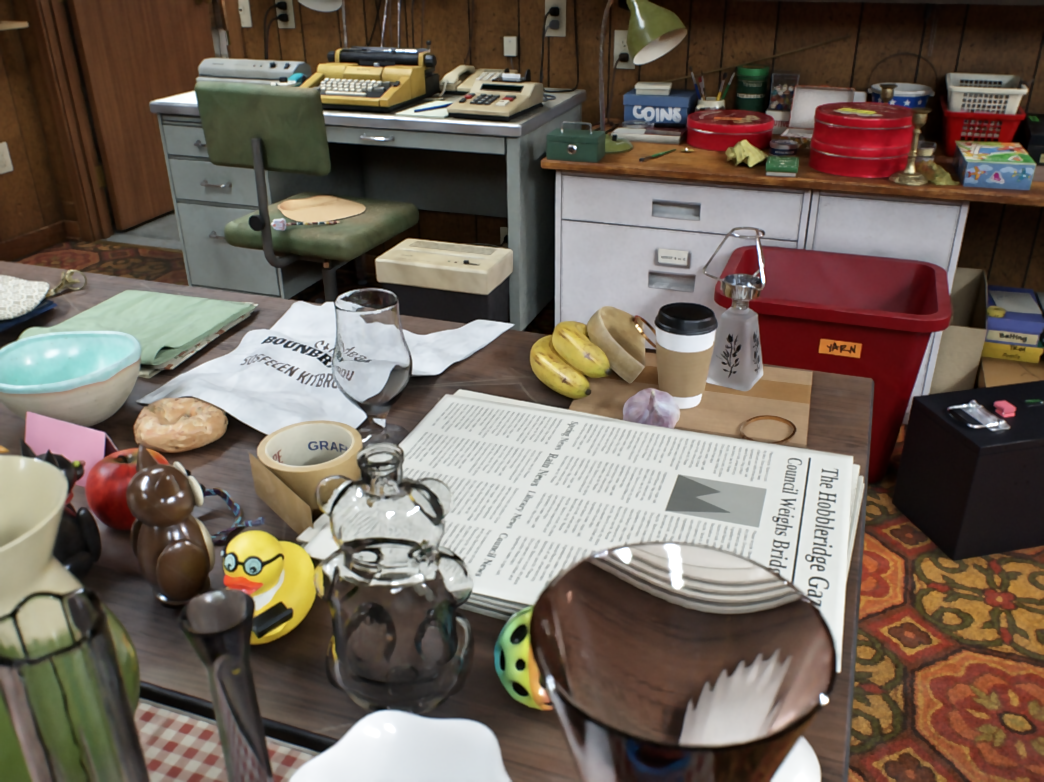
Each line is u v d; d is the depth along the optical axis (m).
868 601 1.859
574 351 1.019
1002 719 1.583
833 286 2.371
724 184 2.395
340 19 3.197
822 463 0.869
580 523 0.785
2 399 0.943
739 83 2.762
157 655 0.684
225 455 0.941
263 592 0.681
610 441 0.909
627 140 2.607
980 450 1.850
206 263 3.049
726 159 2.477
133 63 4.029
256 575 0.664
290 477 0.825
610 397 1.039
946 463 1.957
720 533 0.771
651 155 2.488
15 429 0.994
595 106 3.024
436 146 2.586
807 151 2.553
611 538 0.766
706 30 2.809
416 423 0.998
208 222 2.974
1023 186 2.170
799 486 0.834
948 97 2.545
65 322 1.222
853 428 0.979
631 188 2.485
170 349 1.138
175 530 0.704
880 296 2.340
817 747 0.602
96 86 3.852
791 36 2.736
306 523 0.791
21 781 0.451
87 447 0.883
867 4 2.633
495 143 2.523
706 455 0.883
